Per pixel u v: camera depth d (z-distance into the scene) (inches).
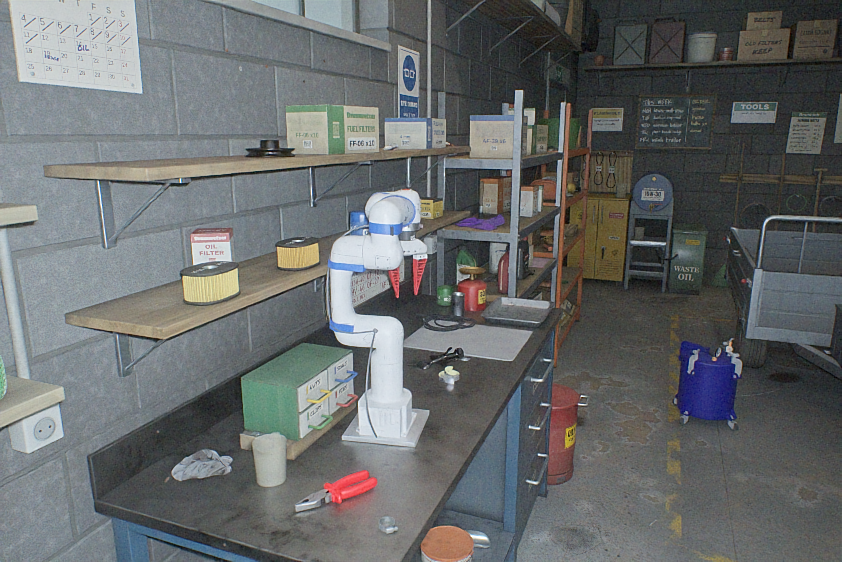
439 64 114.07
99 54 47.29
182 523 47.00
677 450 126.96
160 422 55.66
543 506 107.87
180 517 47.73
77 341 47.98
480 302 102.93
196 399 59.80
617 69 252.61
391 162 98.52
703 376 134.07
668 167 261.65
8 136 41.80
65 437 47.73
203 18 57.39
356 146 69.61
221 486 51.92
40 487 46.10
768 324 136.76
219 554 47.42
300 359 61.67
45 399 35.07
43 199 44.31
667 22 249.93
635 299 241.95
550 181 167.96
